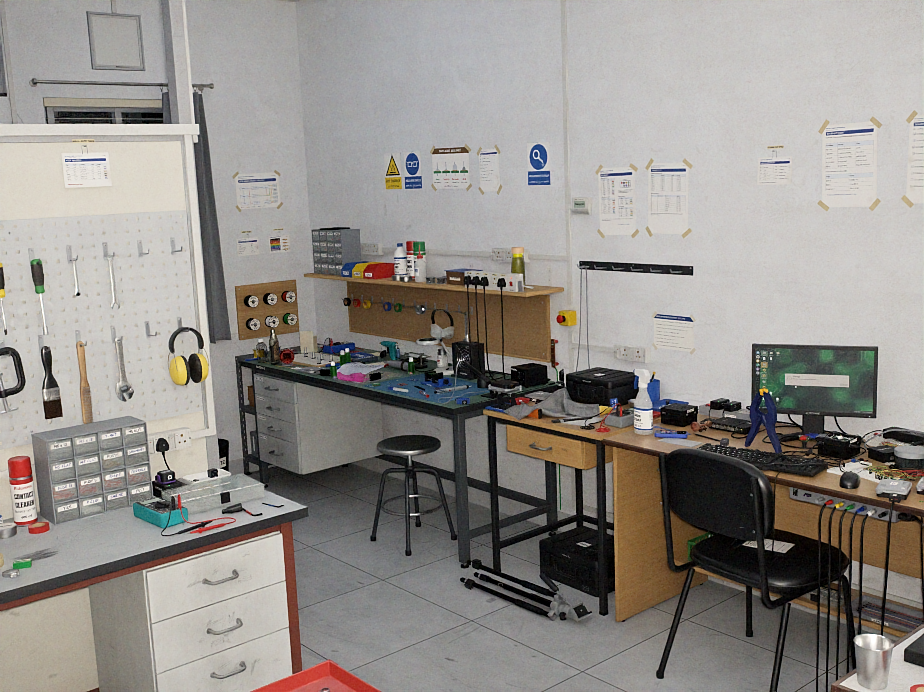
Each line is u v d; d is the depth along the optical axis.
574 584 4.351
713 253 4.159
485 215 5.175
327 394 5.677
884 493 3.077
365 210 5.958
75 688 3.332
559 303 4.864
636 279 4.485
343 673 1.928
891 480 3.142
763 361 3.743
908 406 3.622
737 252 4.072
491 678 3.615
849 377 3.638
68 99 5.399
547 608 4.175
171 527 2.985
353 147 5.962
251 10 6.027
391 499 5.087
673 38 4.162
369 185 5.894
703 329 4.250
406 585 4.470
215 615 2.992
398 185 5.683
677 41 4.149
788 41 3.778
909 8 3.427
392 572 4.624
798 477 3.311
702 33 4.054
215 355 6.101
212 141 5.950
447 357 5.434
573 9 4.544
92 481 3.103
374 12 5.634
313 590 4.458
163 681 2.905
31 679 3.235
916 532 3.566
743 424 3.902
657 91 4.259
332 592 4.427
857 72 3.594
